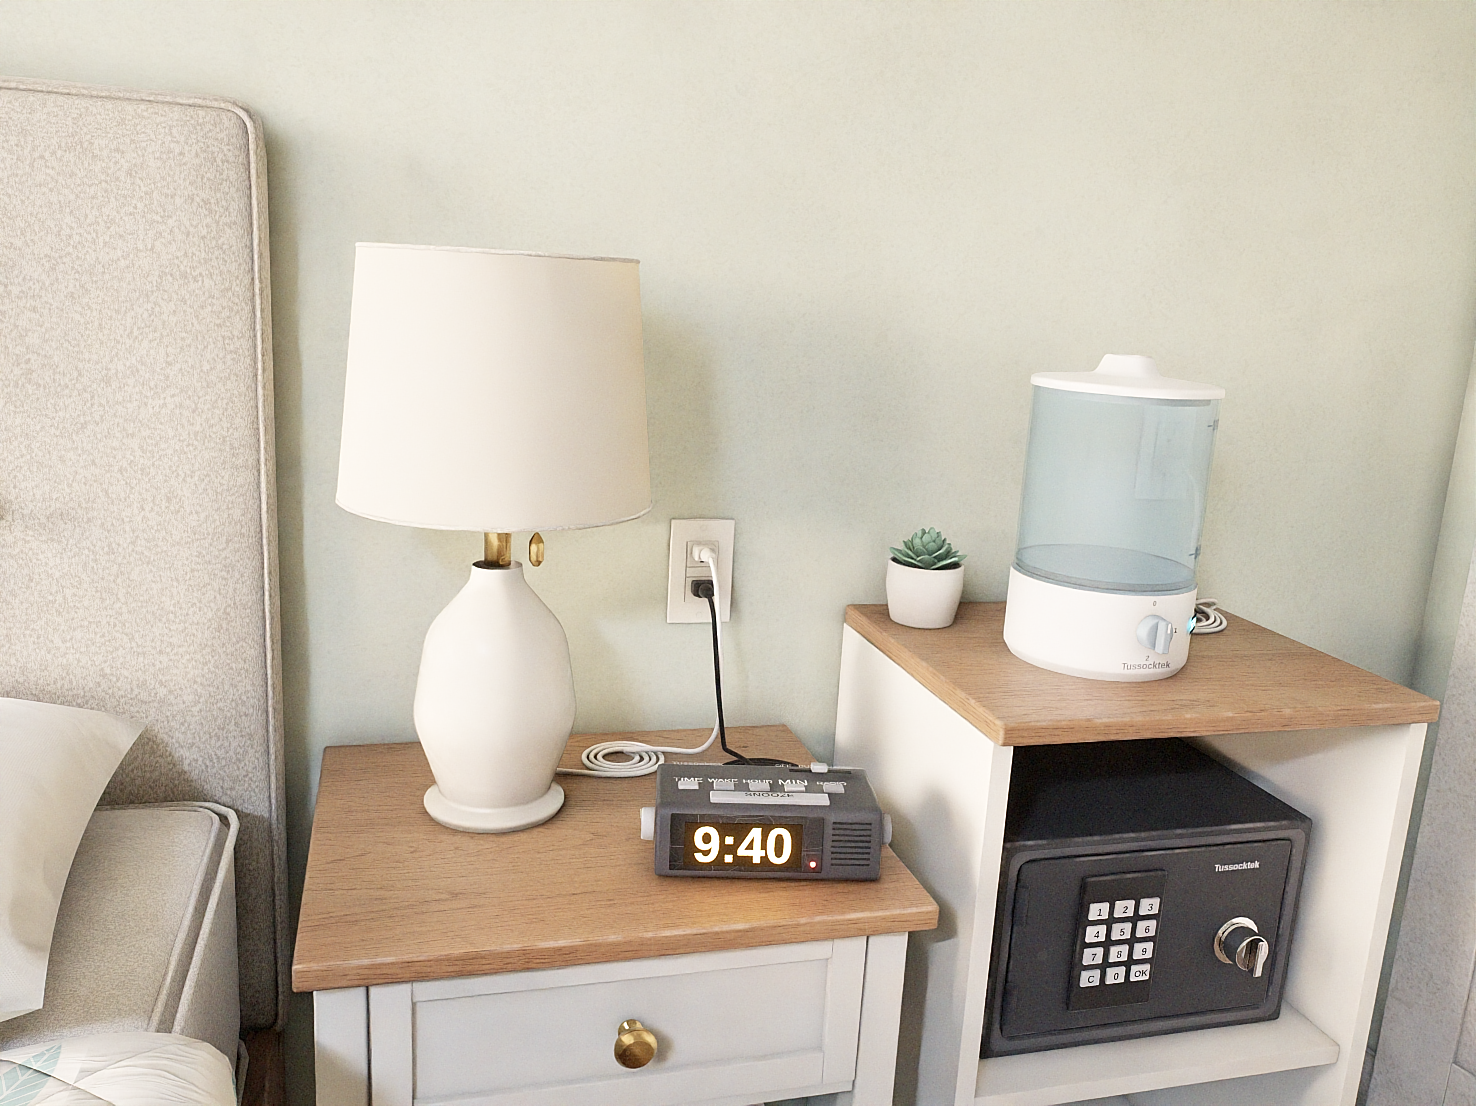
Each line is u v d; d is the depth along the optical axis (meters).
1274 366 1.460
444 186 1.162
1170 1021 1.241
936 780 1.145
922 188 1.291
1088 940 1.176
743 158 1.233
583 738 1.308
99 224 1.029
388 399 0.947
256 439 1.112
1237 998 1.260
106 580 1.092
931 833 1.156
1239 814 1.232
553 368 0.943
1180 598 1.145
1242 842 1.219
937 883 1.144
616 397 0.990
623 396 0.998
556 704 1.078
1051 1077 1.170
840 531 1.355
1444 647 1.580
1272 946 1.256
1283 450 1.491
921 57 1.258
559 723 1.082
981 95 1.285
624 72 1.183
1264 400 1.467
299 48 1.102
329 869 0.998
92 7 1.052
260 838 1.192
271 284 1.140
